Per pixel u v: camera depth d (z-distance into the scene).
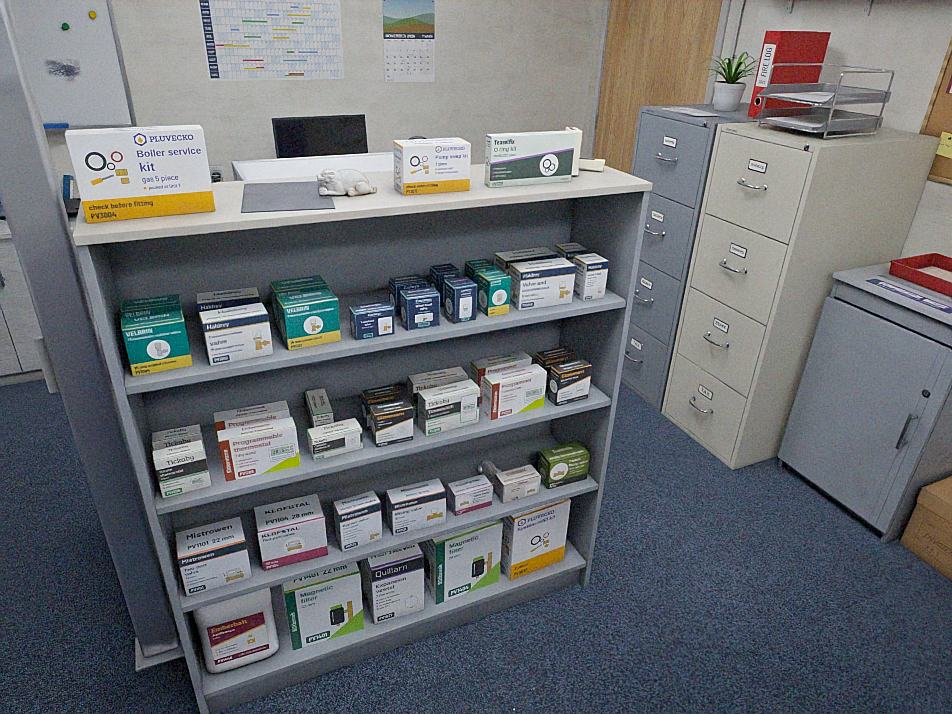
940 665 1.967
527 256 1.672
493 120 4.081
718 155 2.545
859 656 1.987
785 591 2.201
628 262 1.659
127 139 1.129
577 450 1.967
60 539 2.312
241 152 3.560
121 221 1.173
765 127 2.474
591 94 4.239
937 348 2.096
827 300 2.426
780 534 2.441
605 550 2.343
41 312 1.383
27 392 3.145
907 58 2.454
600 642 2.003
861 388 2.363
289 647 1.820
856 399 2.388
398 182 1.404
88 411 1.516
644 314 3.130
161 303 1.355
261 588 1.613
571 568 2.111
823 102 2.229
